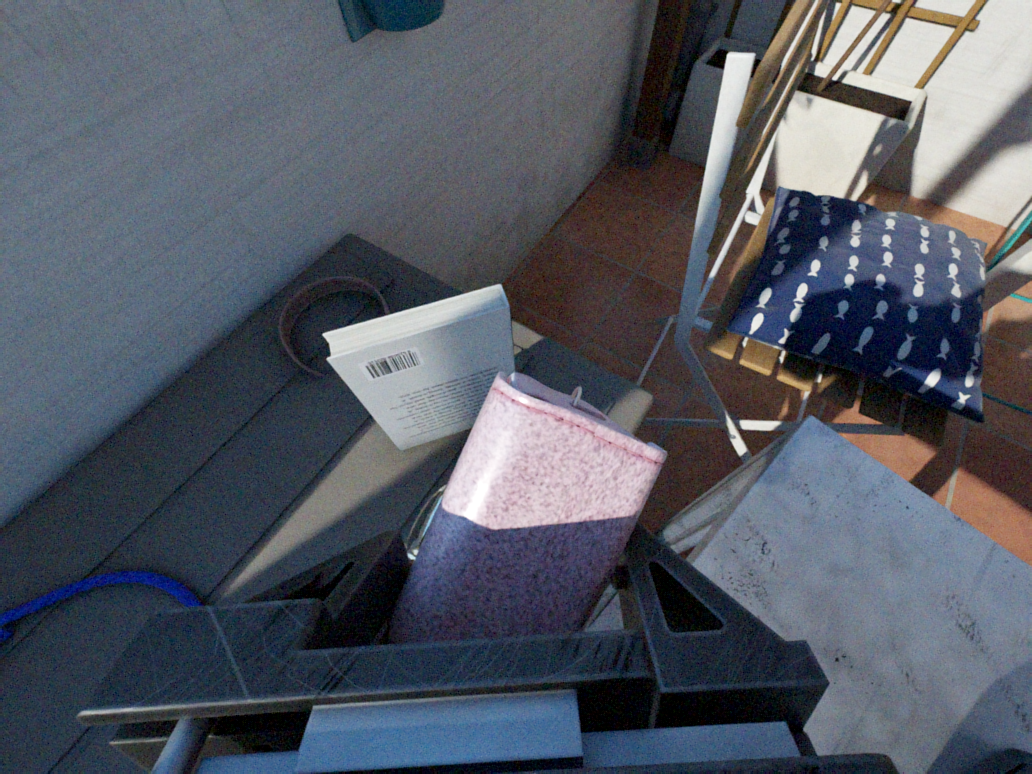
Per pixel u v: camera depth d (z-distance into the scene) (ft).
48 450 1.723
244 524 1.598
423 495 1.632
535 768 0.203
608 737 0.217
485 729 0.208
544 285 4.385
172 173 1.623
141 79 1.430
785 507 1.056
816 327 1.988
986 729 0.852
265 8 1.620
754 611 0.954
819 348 2.016
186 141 1.612
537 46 3.063
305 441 1.746
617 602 2.597
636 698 0.226
